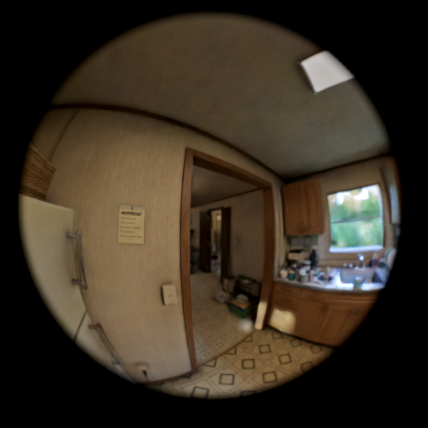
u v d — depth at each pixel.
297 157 0.990
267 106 0.504
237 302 1.454
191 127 0.720
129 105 0.447
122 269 0.397
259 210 2.101
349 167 0.755
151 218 0.526
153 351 0.305
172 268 0.541
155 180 0.562
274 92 0.392
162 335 0.390
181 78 0.355
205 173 1.571
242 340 0.788
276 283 1.050
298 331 0.563
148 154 0.550
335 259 0.839
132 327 0.318
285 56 0.161
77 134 0.289
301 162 1.067
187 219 0.625
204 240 3.550
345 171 0.817
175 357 0.353
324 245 1.027
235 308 1.399
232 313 1.401
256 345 0.659
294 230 1.229
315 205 1.024
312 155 0.884
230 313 1.406
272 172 1.372
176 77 0.345
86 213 0.337
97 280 0.305
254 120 0.642
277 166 1.255
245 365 0.394
